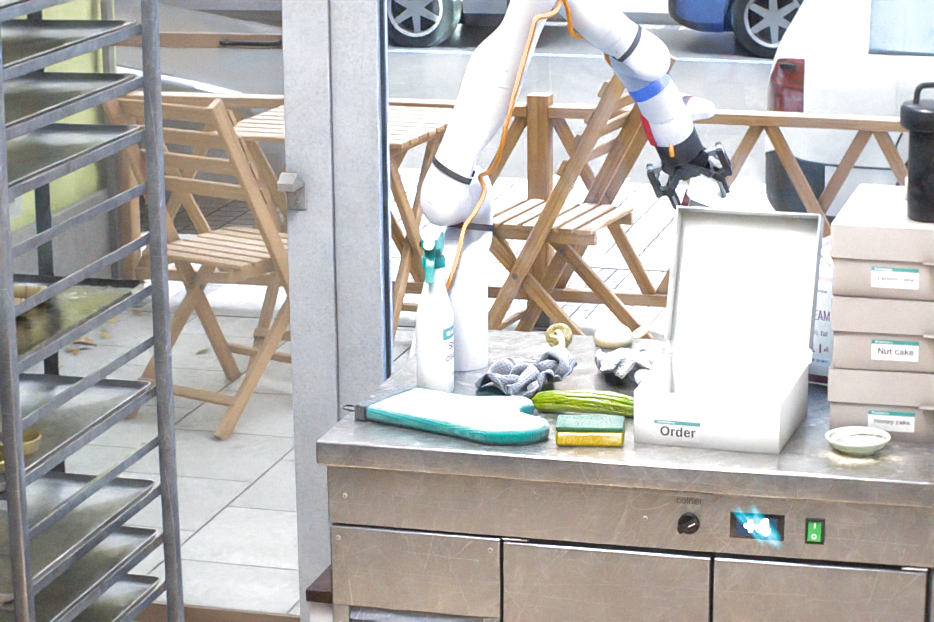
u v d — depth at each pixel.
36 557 3.949
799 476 3.474
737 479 3.500
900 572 3.481
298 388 4.667
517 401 3.765
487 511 3.631
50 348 3.808
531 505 3.610
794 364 3.751
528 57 3.843
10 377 3.626
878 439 3.582
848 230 3.558
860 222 3.572
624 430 3.655
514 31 3.799
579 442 3.610
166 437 4.253
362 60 4.484
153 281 4.187
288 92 4.527
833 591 3.515
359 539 3.696
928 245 3.529
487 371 4.025
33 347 3.773
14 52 3.857
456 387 3.934
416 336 3.879
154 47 4.084
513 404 3.749
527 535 3.623
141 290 4.152
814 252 3.768
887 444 3.602
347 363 4.638
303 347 4.644
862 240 3.556
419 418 3.695
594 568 3.605
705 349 3.797
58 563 3.912
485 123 3.878
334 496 3.692
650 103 4.045
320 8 4.471
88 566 4.171
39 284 4.247
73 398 4.206
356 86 4.500
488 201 3.991
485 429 3.627
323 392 4.655
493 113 3.870
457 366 4.025
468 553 3.653
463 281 3.990
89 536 4.020
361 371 4.635
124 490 4.288
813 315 3.737
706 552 3.576
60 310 4.069
